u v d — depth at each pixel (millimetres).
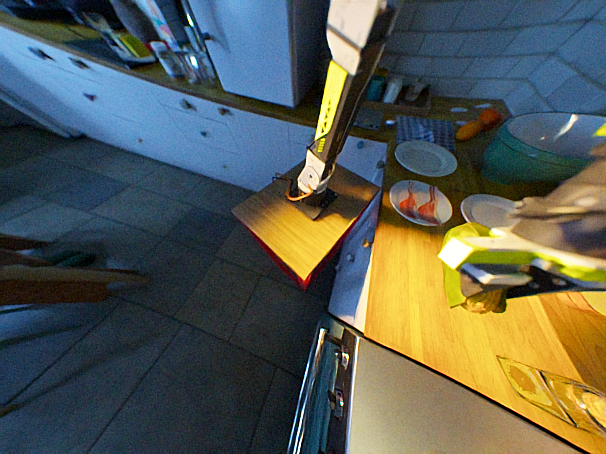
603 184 130
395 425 273
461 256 156
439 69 886
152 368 953
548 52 795
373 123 756
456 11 760
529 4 725
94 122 1601
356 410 278
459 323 343
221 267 1258
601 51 654
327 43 936
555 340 330
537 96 766
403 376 302
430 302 361
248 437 832
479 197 516
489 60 832
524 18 746
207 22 667
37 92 1525
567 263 142
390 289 372
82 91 1282
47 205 1510
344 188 526
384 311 347
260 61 694
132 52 954
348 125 261
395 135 736
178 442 830
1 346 875
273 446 821
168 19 1027
